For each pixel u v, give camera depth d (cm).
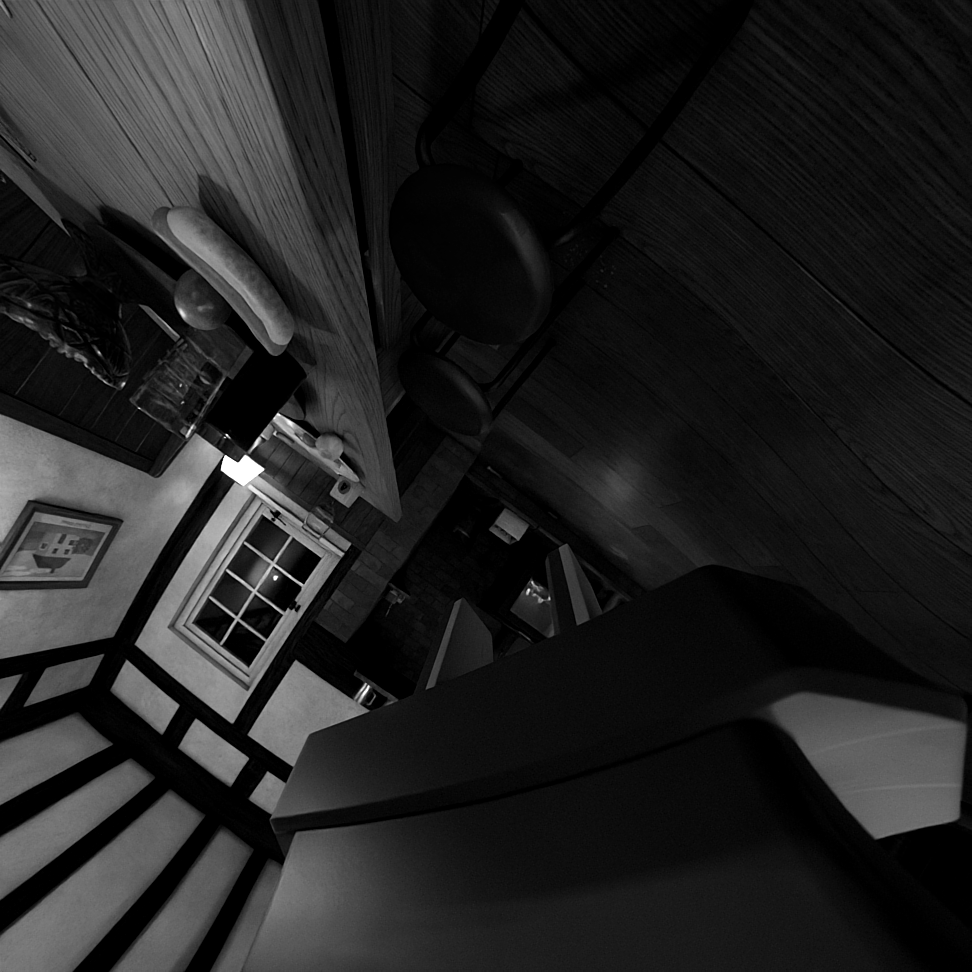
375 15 40.2
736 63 42.6
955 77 38.6
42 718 174.8
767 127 44.3
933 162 41.6
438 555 310.4
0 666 135.2
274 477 227.9
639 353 92.4
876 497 75.7
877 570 92.3
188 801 208.7
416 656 308.9
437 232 44.6
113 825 159.1
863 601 106.1
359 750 6.8
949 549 75.1
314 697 229.1
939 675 112.0
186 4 11.6
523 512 242.9
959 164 41.2
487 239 41.5
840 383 62.3
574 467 171.9
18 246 75.4
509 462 212.6
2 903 116.8
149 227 29.0
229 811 211.0
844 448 72.0
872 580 96.5
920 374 54.6
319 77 12.6
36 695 165.0
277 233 19.7
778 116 43.5
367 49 41.2
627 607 5.4
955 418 56.8
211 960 135.5
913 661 113.6
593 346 101.0
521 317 51.3
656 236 62.4
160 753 207.5
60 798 154.3
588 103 51.4
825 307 54.6
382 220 66.0
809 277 52.8
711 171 49.7
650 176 54.5
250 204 18.3
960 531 70.8
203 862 179.2
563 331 103.1
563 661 5.5
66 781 159.6
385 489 85.5
